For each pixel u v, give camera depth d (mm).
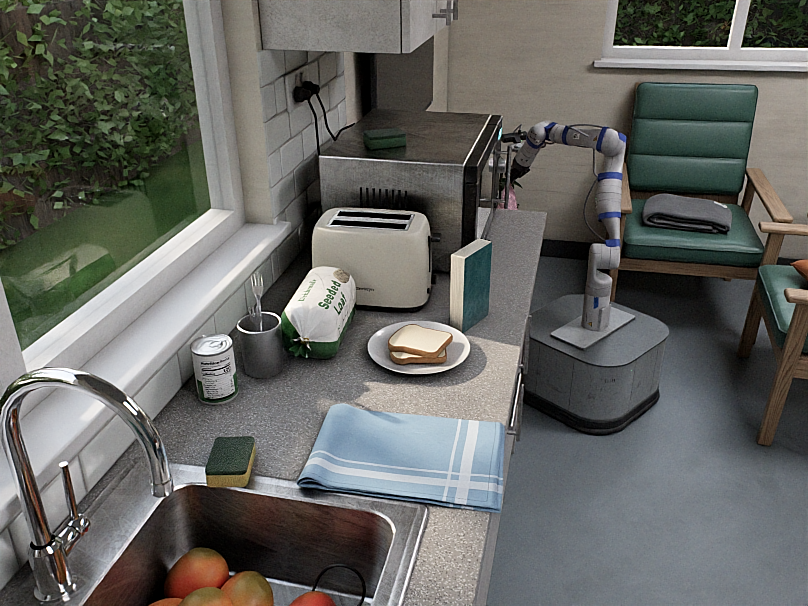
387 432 1304
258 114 1689
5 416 877
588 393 2702
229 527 1224
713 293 3761
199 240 1605
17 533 1036
